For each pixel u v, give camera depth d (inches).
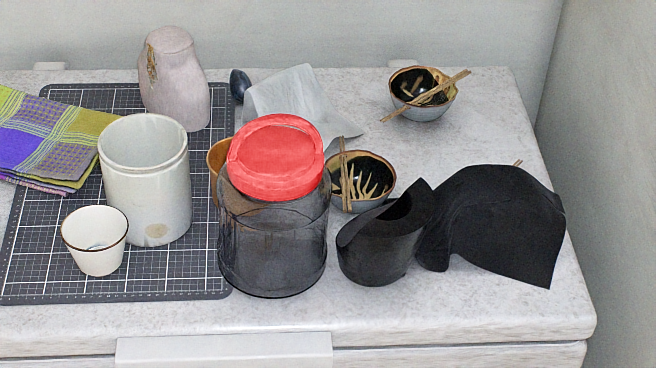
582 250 61.89
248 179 44.37
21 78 60.94
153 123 50.38
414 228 45.84
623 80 54.54
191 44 55.66
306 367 47.10
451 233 50.18
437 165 56.41
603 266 58.20
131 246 50.68
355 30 65.28
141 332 46.95
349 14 64.40
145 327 47.04
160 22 63.86
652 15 50.46
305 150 45.57
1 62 65.15
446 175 55.81
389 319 47.95
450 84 58.83
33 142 55.67
